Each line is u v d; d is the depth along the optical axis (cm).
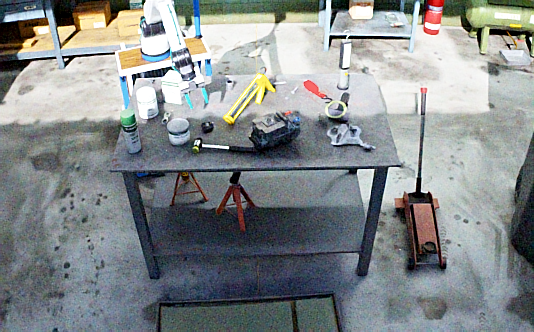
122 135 249.6
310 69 444.7
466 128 387.0
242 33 491.5
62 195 337.8
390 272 292.8
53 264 296.0
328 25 449.7
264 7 495.6
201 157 237.6
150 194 339.1
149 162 235.4
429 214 305.6
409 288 284.3
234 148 238.3
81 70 451.0
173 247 280.1
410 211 308.5
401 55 463.0
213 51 467.8
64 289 283.1
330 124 254.2
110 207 330.5
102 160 363.3
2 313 268.1
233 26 502.1
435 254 301.2
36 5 409.7
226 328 256.6
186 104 266.9
